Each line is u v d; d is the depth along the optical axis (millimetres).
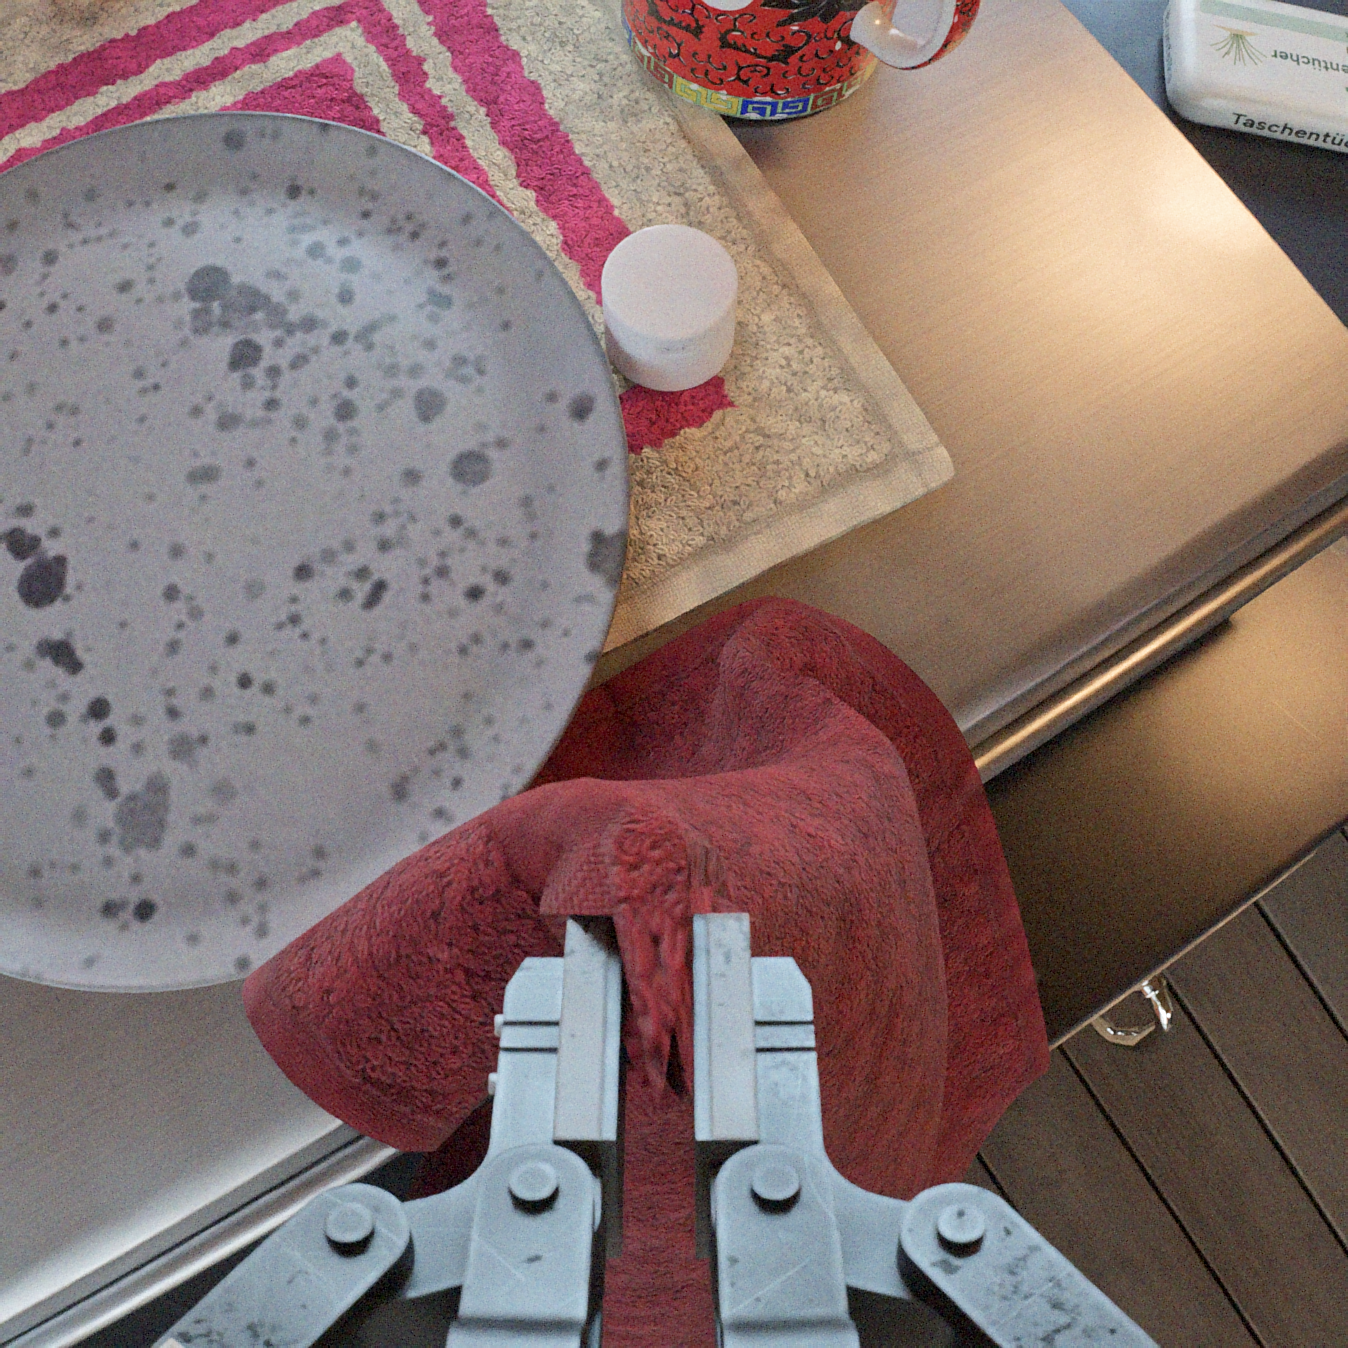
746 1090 173
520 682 358
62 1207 333
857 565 383
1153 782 476
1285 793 476
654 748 363
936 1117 328
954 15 352
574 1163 164
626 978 193
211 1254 371
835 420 390
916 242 409
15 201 390
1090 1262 1310
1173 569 388
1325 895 1409
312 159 395
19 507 365
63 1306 360
